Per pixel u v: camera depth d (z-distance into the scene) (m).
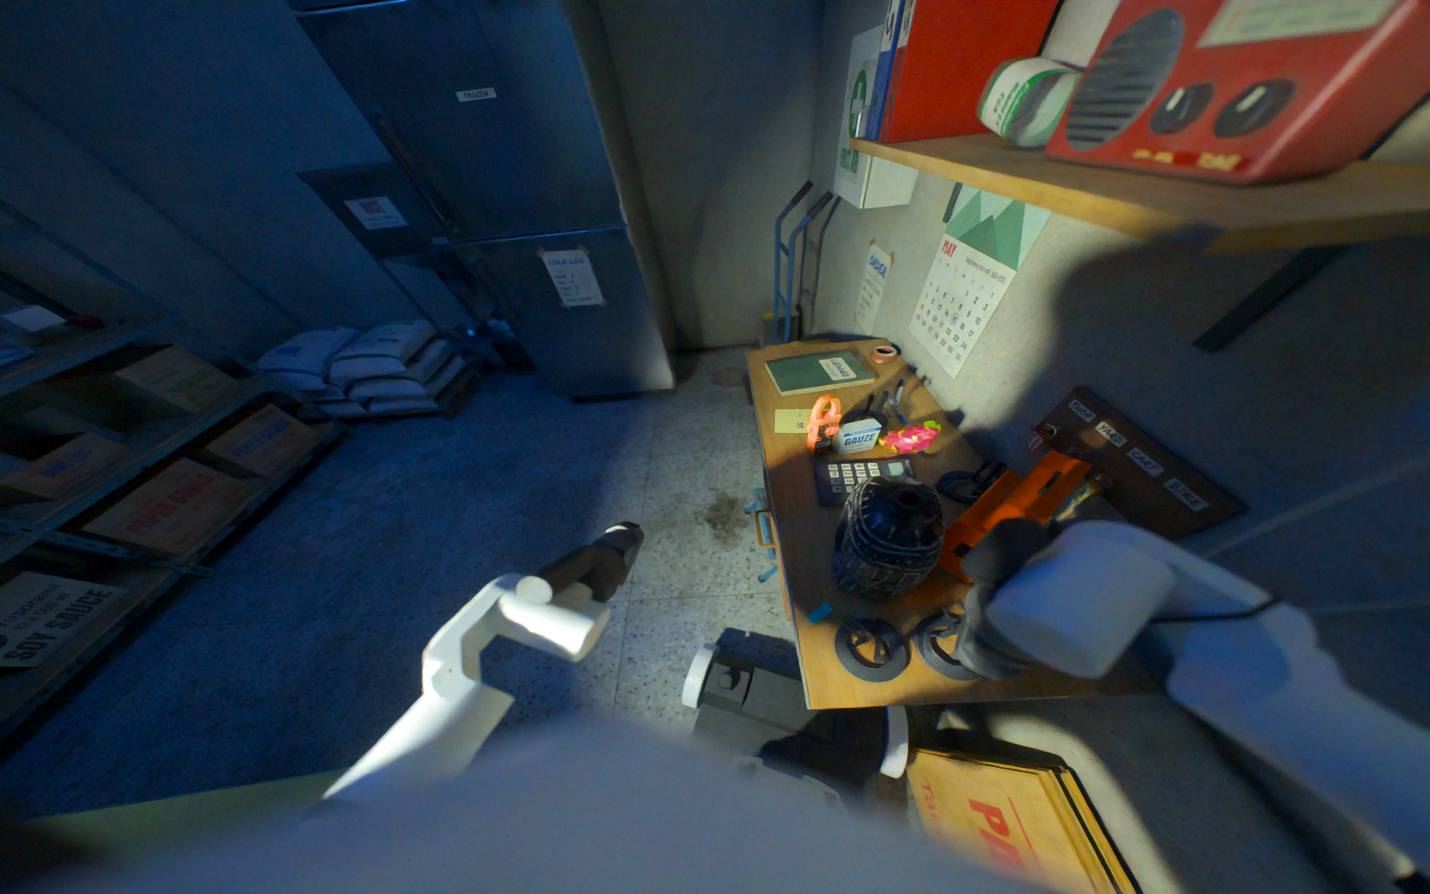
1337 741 0.179
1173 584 0.232
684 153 1.757
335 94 1.548
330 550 1.657
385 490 1.910
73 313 1.570
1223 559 0.394
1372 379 0.290
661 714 1.100
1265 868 0.387
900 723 0.893
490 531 1.656
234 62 1.463
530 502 1.762
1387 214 0.202
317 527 1.764
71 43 1.407
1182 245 0.226
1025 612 0.231
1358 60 0.204
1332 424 0.312
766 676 0.993
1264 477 0.356
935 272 0.861
